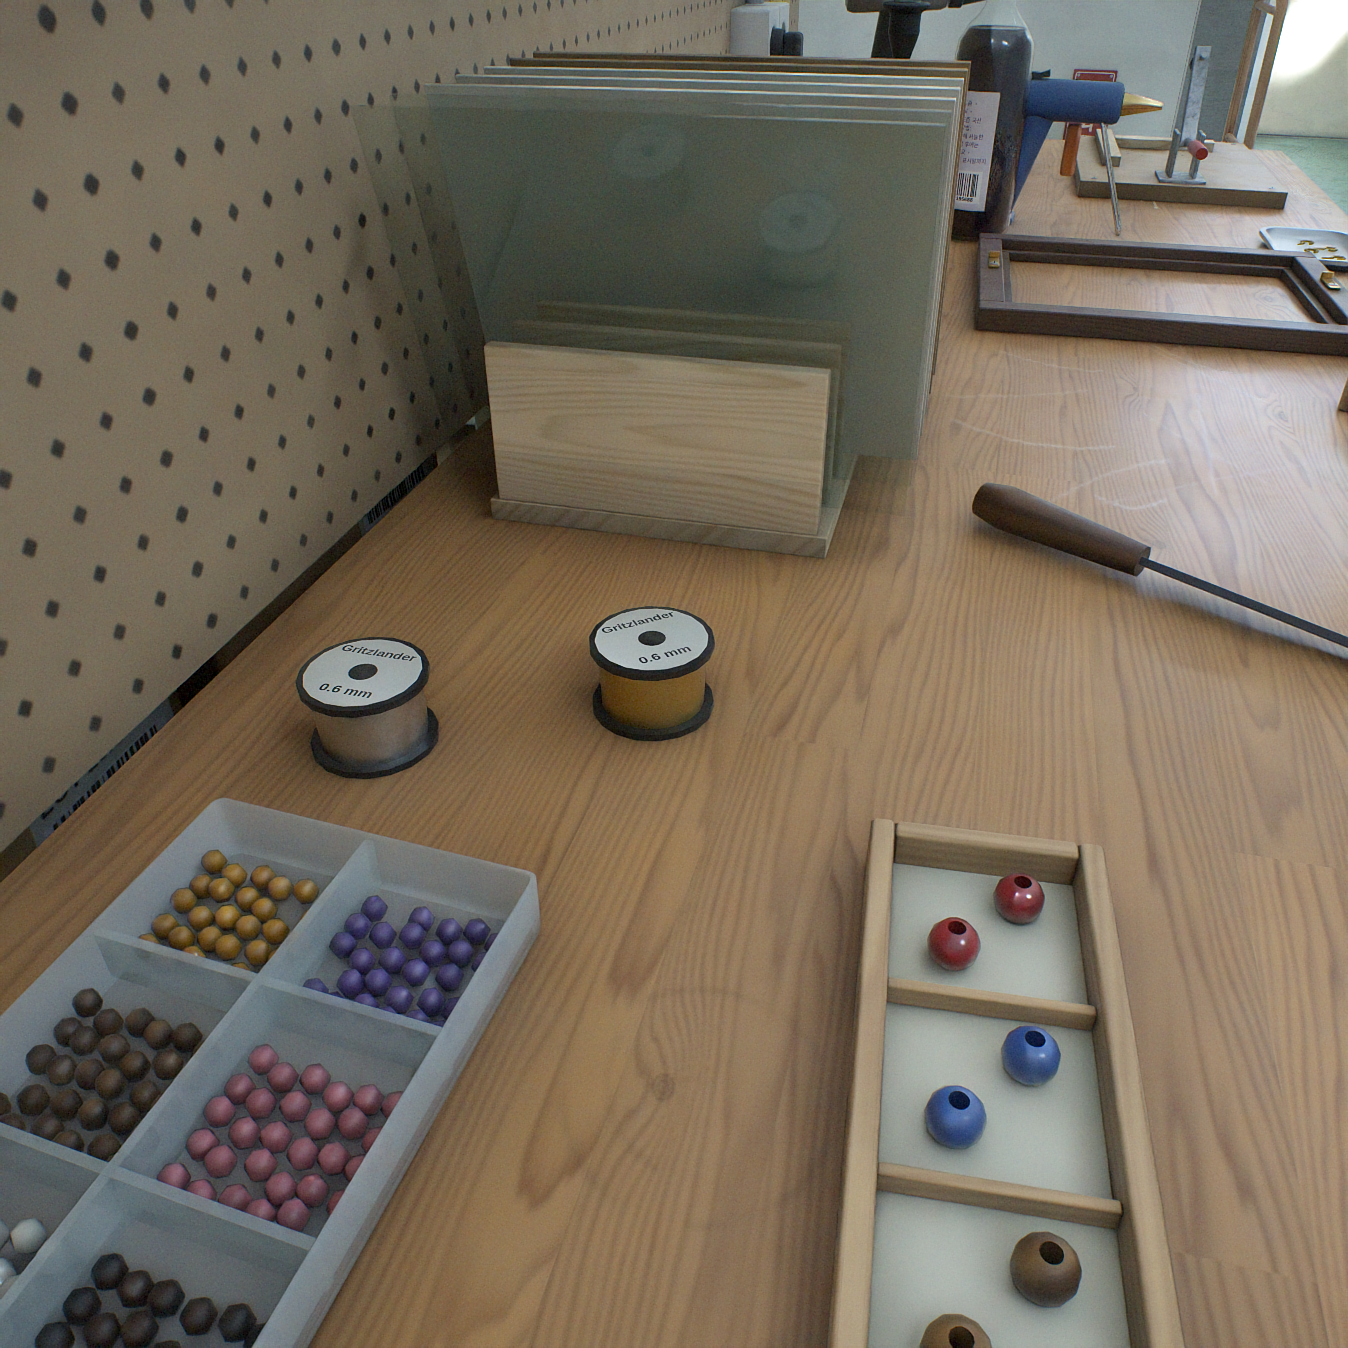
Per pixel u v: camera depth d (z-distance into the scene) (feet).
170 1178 0.905
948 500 2.008
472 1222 0.911
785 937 1.163
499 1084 1.019
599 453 1.831
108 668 1.384
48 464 1.243
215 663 2.052
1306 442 2.219
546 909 1.198
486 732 1.455
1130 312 2.738
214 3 1.386
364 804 1.340
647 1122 0.986
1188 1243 0.889
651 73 1.854
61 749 1.325
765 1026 1.070
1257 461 2.143
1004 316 2.775
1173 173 4.125
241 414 1.569
